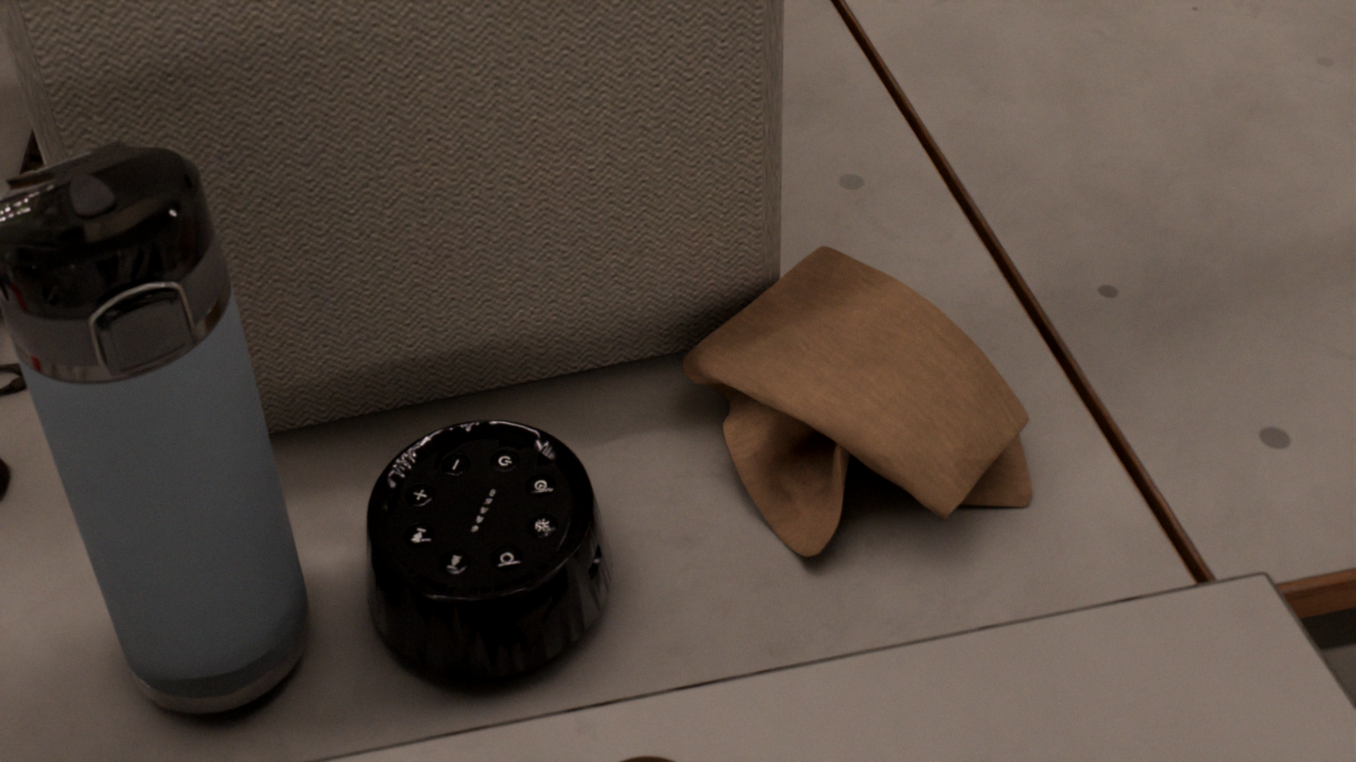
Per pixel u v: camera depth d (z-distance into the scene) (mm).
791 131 958
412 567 653
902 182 910
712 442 760
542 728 587
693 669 659
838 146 942
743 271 787
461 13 672
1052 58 999
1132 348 789
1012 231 868
